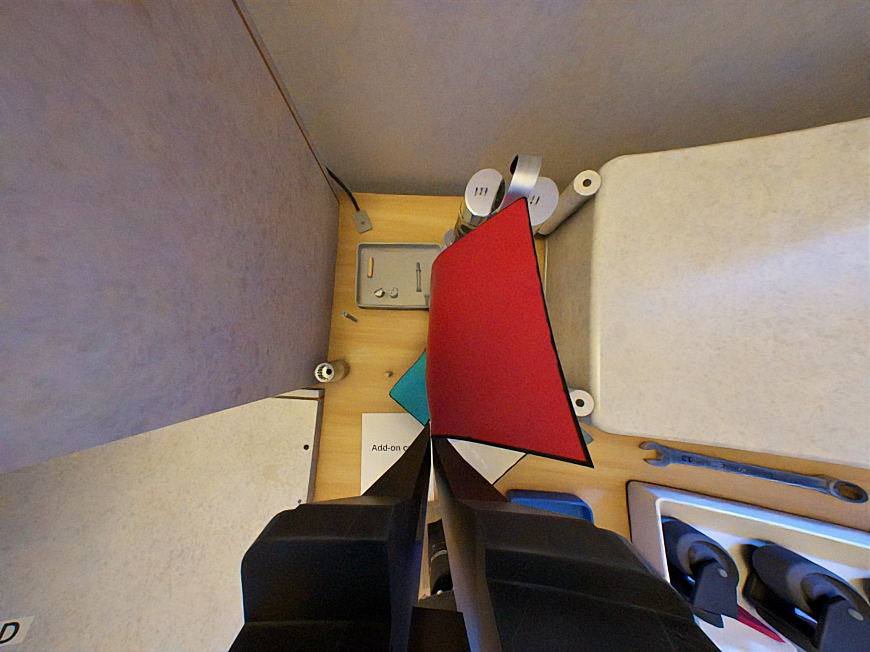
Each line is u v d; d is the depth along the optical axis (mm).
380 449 280
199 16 133
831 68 221
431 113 226
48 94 87
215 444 270
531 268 144
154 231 107
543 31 180
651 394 199
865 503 264
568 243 249
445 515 74
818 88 232
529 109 222
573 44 186
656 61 199
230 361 145
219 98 139
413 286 292
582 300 221
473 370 116
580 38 184
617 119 233
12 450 81
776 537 259
